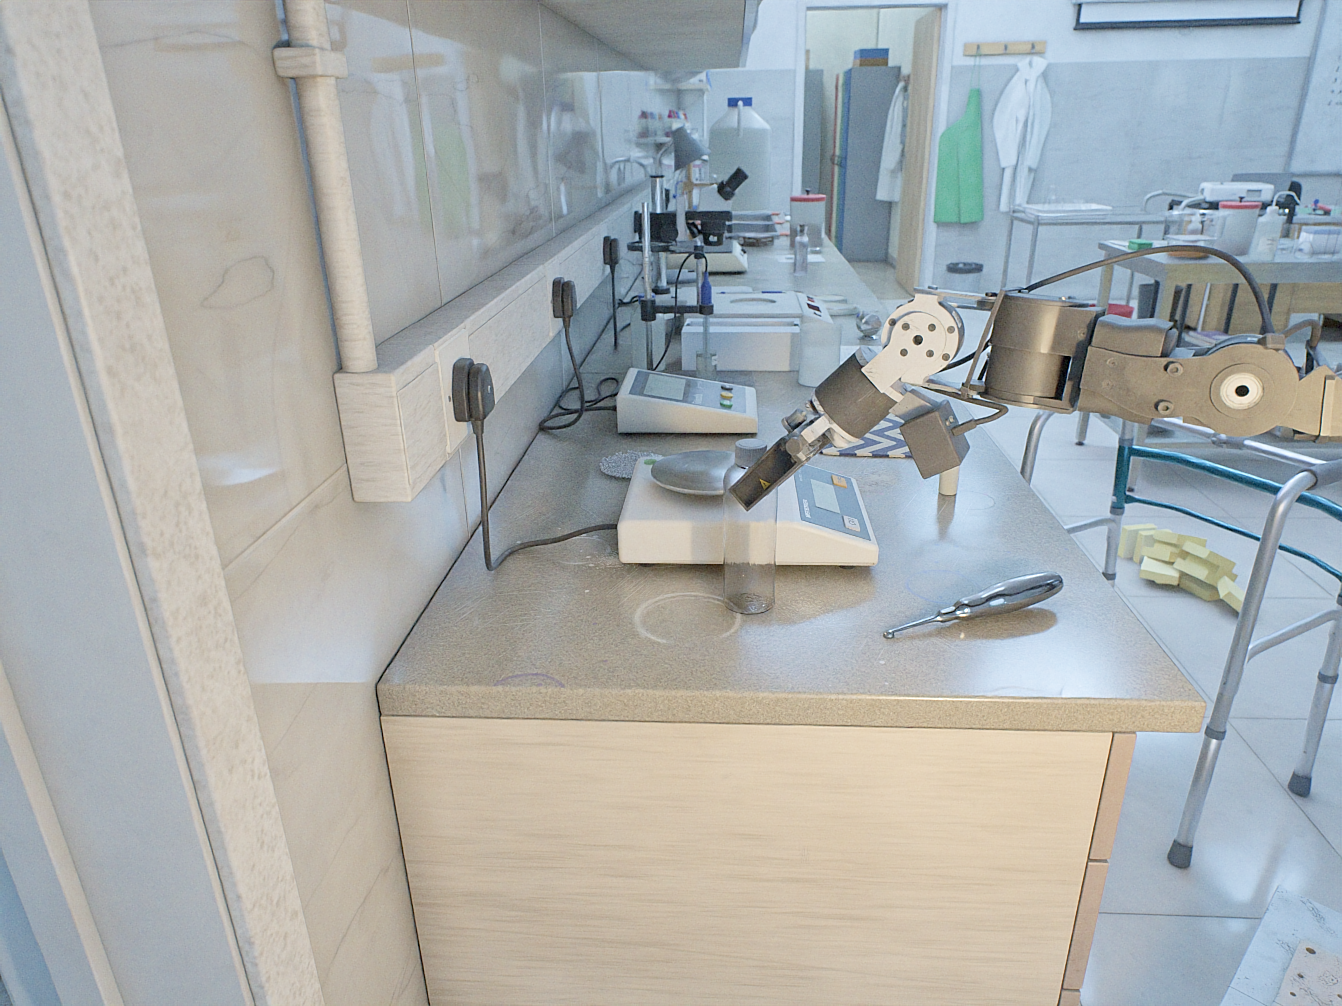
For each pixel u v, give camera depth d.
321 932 0.641
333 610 0.656
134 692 0.459
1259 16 6.246
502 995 0.855
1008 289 0.650
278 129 0.572
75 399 0.399
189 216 0.480
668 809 0.757
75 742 0.474
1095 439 4.009
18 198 0.366
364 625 0.712
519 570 0.912
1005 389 0.657
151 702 0.460
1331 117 6.476
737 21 1.625
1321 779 1.934
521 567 0.919
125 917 0.521
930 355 0.676
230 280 0.519
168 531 0.444
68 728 0.470
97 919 0.523
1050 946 0.789
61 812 0.493
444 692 0.725
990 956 0.798
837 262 2.891
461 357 0.800
